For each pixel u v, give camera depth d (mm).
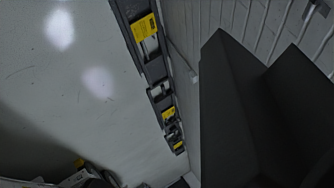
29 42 1705
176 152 6456
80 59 2172
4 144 2319
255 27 1206
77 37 1970
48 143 2837
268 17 1076
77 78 2329
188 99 3387
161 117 3959
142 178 6920
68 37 1912
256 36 1240
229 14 1353
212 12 1510
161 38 2468
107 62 2421
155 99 3608
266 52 1237
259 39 1231
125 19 2003
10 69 1751
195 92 2872
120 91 2933
